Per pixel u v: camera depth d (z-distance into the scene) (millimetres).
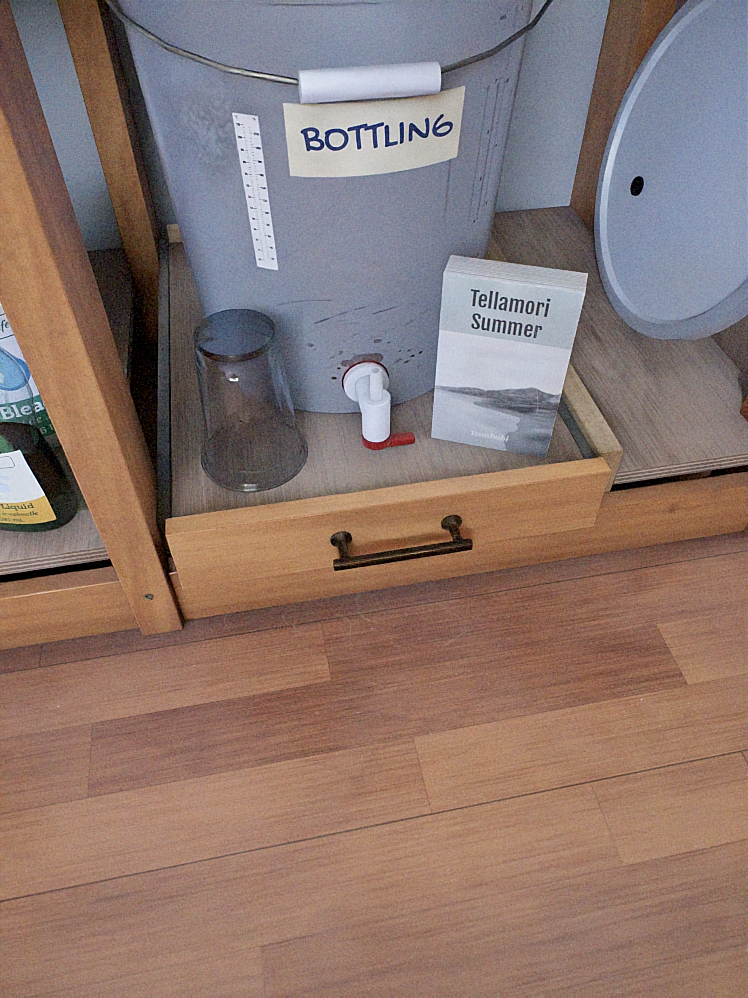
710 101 731
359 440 691
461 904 536
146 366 973
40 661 673
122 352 827
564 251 980
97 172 925
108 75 768
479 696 649
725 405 764
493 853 560
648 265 823
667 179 793
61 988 501
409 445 686
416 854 559
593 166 988
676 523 744
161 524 630
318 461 672
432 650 680
